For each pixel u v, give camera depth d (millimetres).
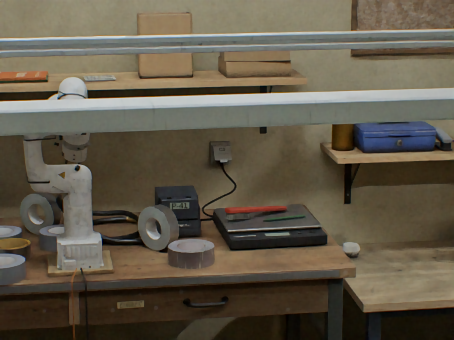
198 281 2937
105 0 3420
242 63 3320
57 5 3403
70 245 2927
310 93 698
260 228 3212
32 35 3413
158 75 3319
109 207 3577
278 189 3646
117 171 3553
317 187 3664
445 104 684
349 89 3601
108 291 2948
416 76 3624
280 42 1263
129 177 3563
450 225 3765
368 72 3597
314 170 3648
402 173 3696
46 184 2922
